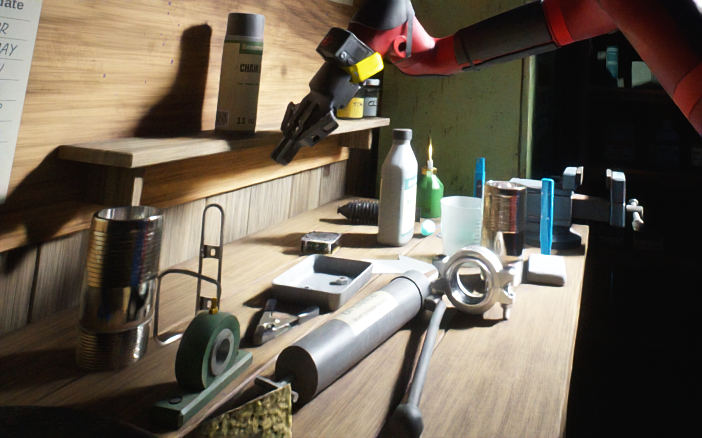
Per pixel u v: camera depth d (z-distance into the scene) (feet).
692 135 8.733
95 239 2.078
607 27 3.155
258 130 3.445
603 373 8.244
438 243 3.846
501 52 3.371
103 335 2.036
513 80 5.247
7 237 2.229
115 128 2.710
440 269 2.774
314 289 2.654
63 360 2.085
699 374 8.383
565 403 2.121
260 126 3.687
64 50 2.449
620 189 3.863
